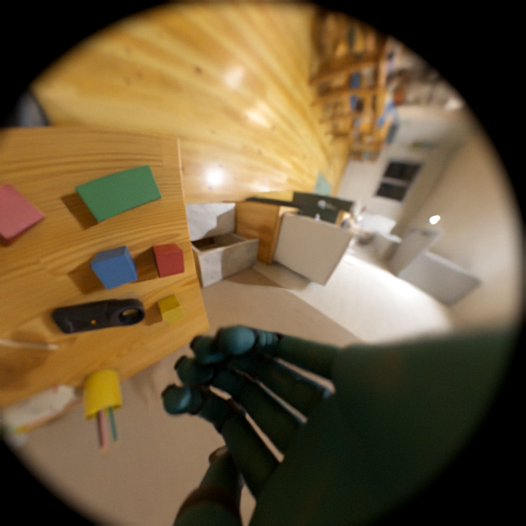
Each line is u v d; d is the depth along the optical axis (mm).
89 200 71
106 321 124
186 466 124
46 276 73
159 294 204
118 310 128
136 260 148
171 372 280
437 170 1040
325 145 1301
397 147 1400
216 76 322
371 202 2414
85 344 132
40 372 82
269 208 614
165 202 137
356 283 724
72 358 120
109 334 160
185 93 323
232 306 507
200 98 370
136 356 228
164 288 206
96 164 68
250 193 1003
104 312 118
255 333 53
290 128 807
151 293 191
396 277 884
